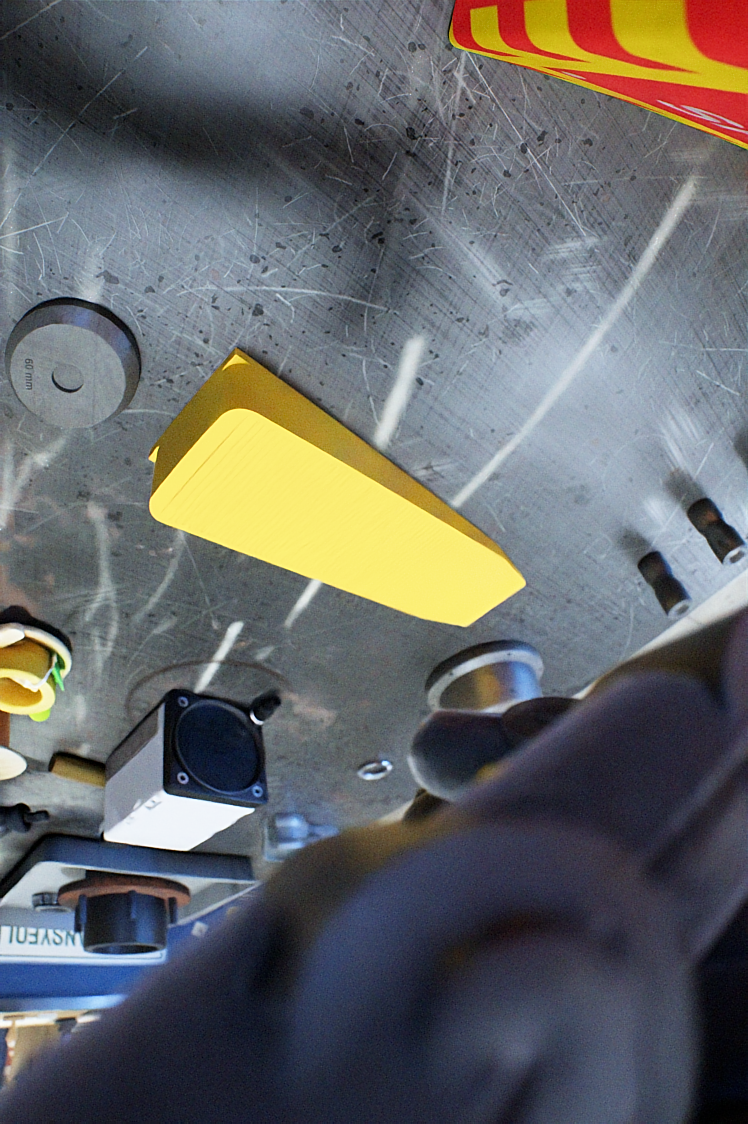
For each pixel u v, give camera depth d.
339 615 0.401
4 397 0.238
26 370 0.217
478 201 0.219
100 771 0.486
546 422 0.312
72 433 0.260
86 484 0.282
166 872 0.663
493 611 0.433
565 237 0.236
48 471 0.271
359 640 0.427
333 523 0.290
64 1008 1.524
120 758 0.461
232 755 0.428
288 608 0.385
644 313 0.271
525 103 0.192
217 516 0.261
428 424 0.299
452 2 0.164
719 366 0.303
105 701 0.425
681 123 0.204
